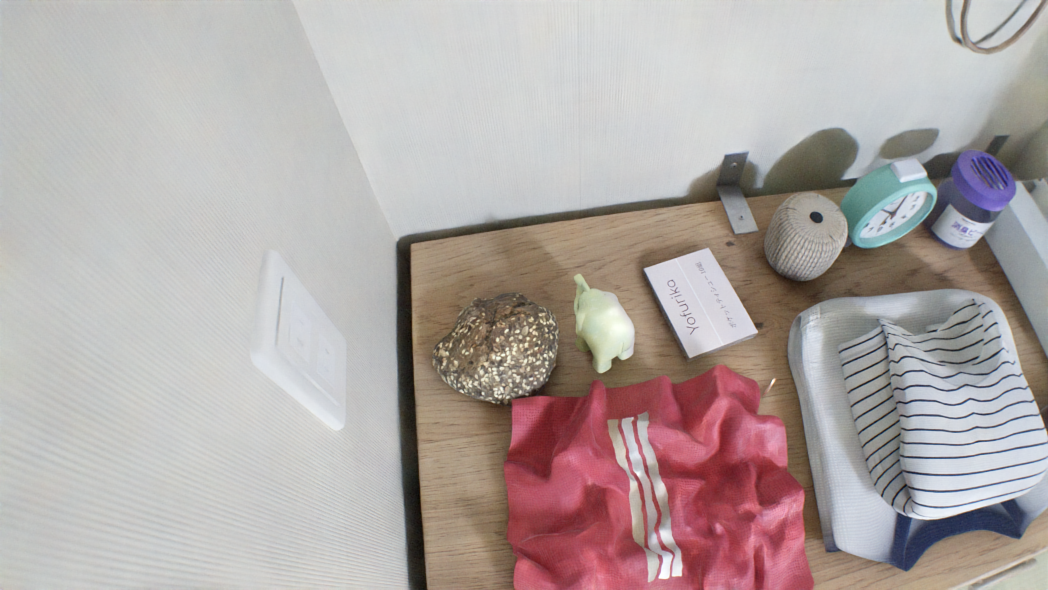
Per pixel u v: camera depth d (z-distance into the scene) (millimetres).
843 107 522
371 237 530
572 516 441
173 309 202
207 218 236
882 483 415
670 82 482
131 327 174
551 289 568
